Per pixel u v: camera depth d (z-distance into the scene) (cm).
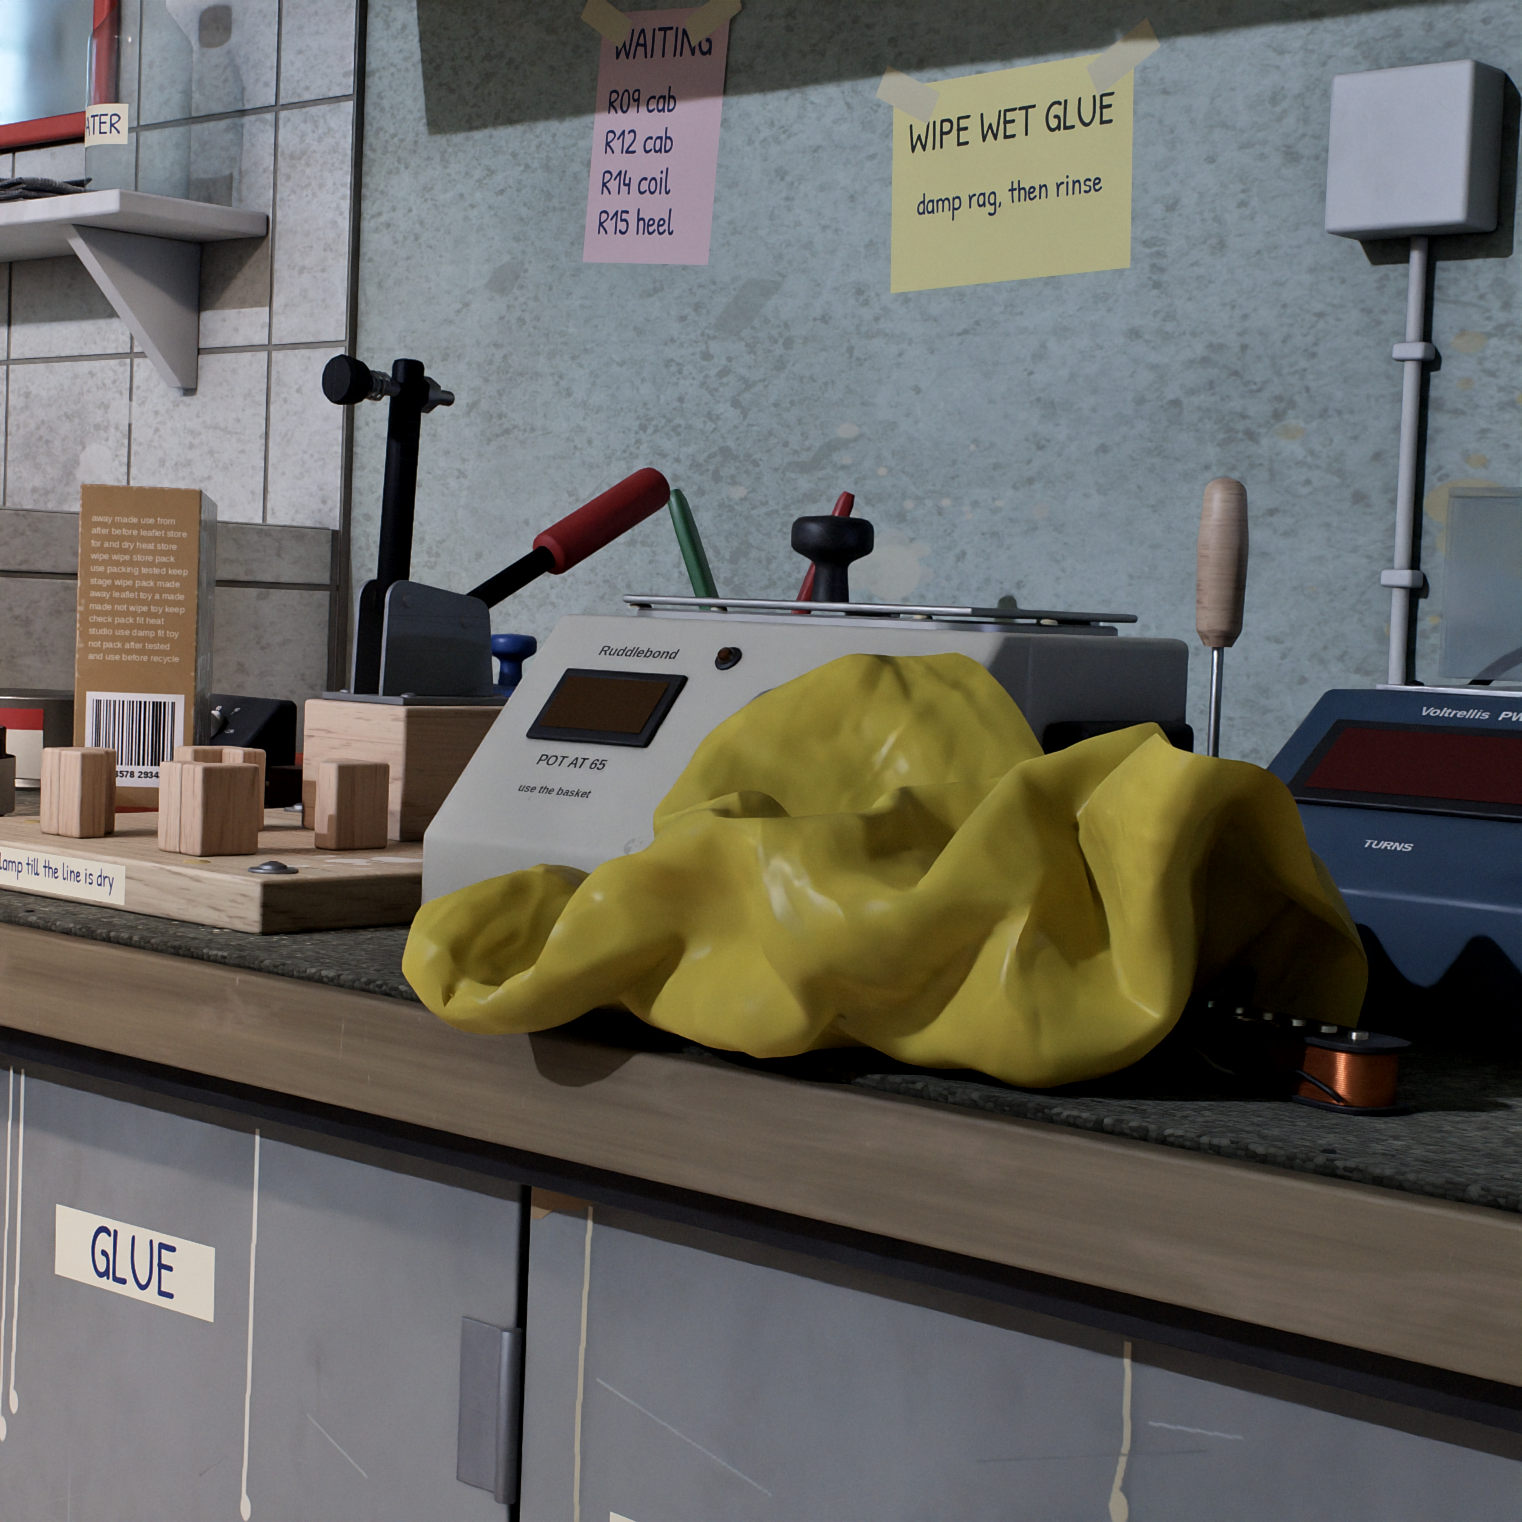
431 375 167.8
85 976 86.4
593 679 85.7
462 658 106.3
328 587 172.4
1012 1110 62.9
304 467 175.0
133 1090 91.6
